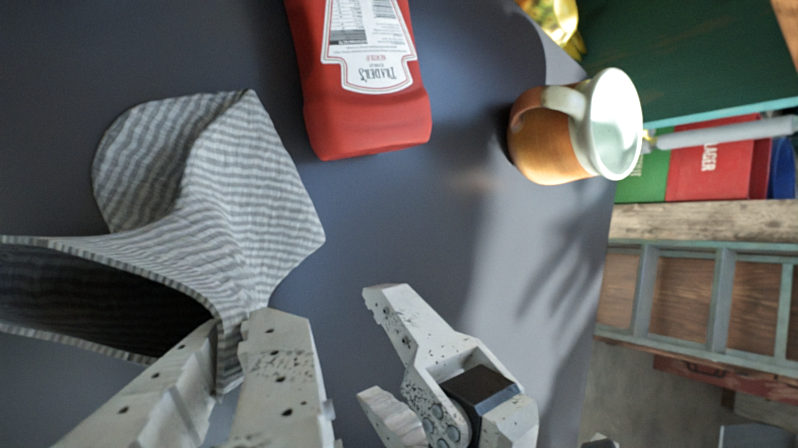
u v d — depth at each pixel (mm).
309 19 242
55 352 206
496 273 411
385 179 326
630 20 792
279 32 271
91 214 213
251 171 249
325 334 297
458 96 373
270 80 268
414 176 344
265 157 252
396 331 197
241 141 242
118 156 216
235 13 254
